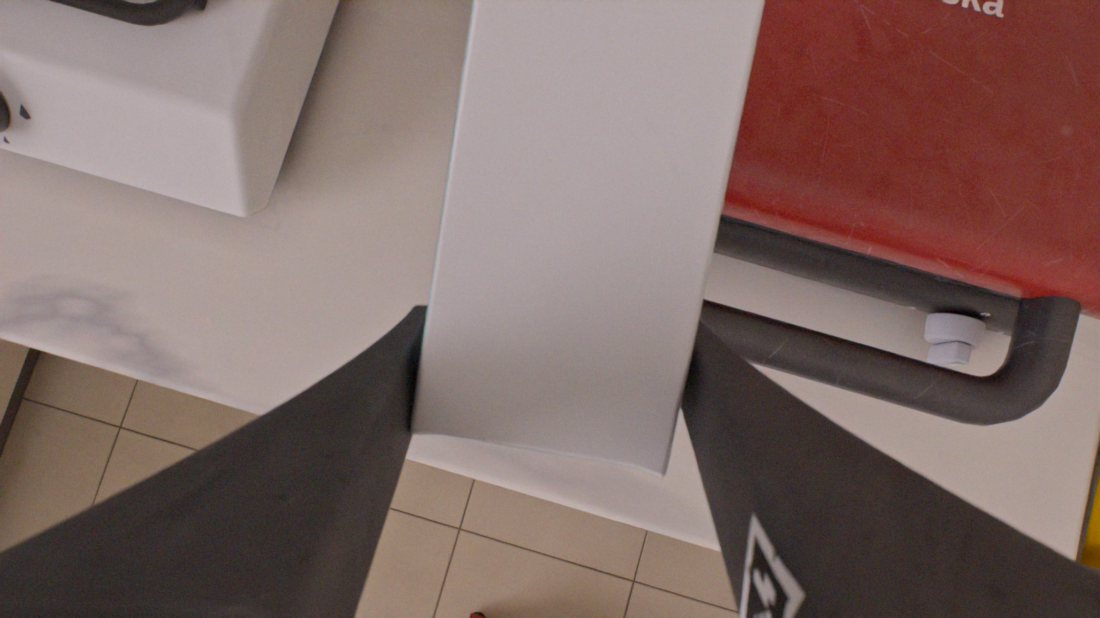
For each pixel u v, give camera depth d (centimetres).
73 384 127.8
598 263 10.5
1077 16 29.1
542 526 124.8
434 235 39.2
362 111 40.1
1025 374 28.9
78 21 32.7
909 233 28.3
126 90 32.5
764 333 29.0
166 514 7.1
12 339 38.6
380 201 39.4
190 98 32.3
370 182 39.5
